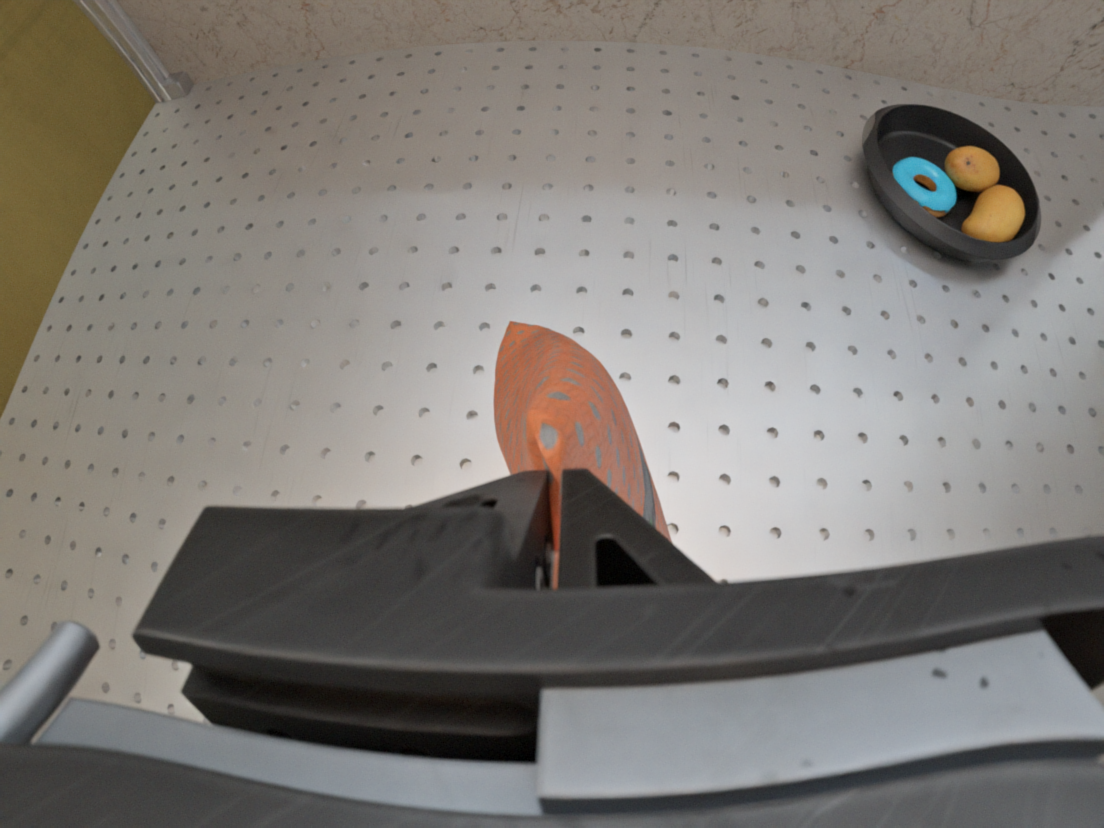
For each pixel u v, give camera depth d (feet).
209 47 2.627
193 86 2.859
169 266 2.320
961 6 2.120
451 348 2.071
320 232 2.305
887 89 2.527
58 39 4.250
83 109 4.536
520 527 0.211
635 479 0.719
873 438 1.876
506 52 2.681
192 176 2.532
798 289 2.094
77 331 2.241
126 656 1.707
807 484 1.835
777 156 2.341
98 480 1.961
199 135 2.657
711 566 1.763
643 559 0.252
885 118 2.244
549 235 2.225
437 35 2.683
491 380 2.019
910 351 1.985
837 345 2.006
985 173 2.004
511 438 0.766
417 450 1.943
